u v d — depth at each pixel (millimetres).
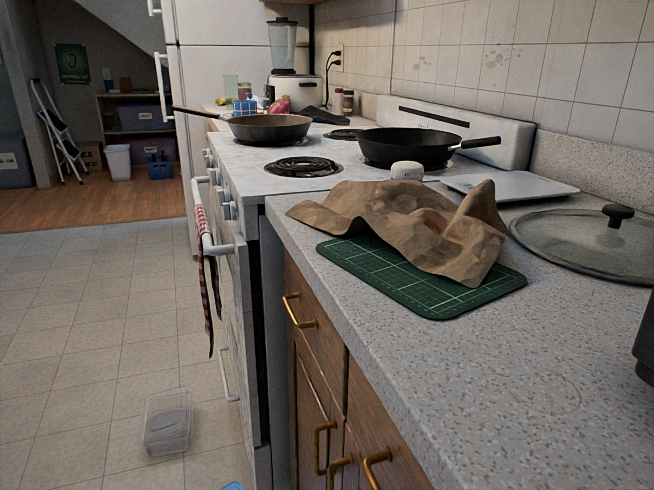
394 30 1581
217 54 2308
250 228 883
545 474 297
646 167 772
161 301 2272
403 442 439
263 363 1034
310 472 902
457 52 1257
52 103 4191
